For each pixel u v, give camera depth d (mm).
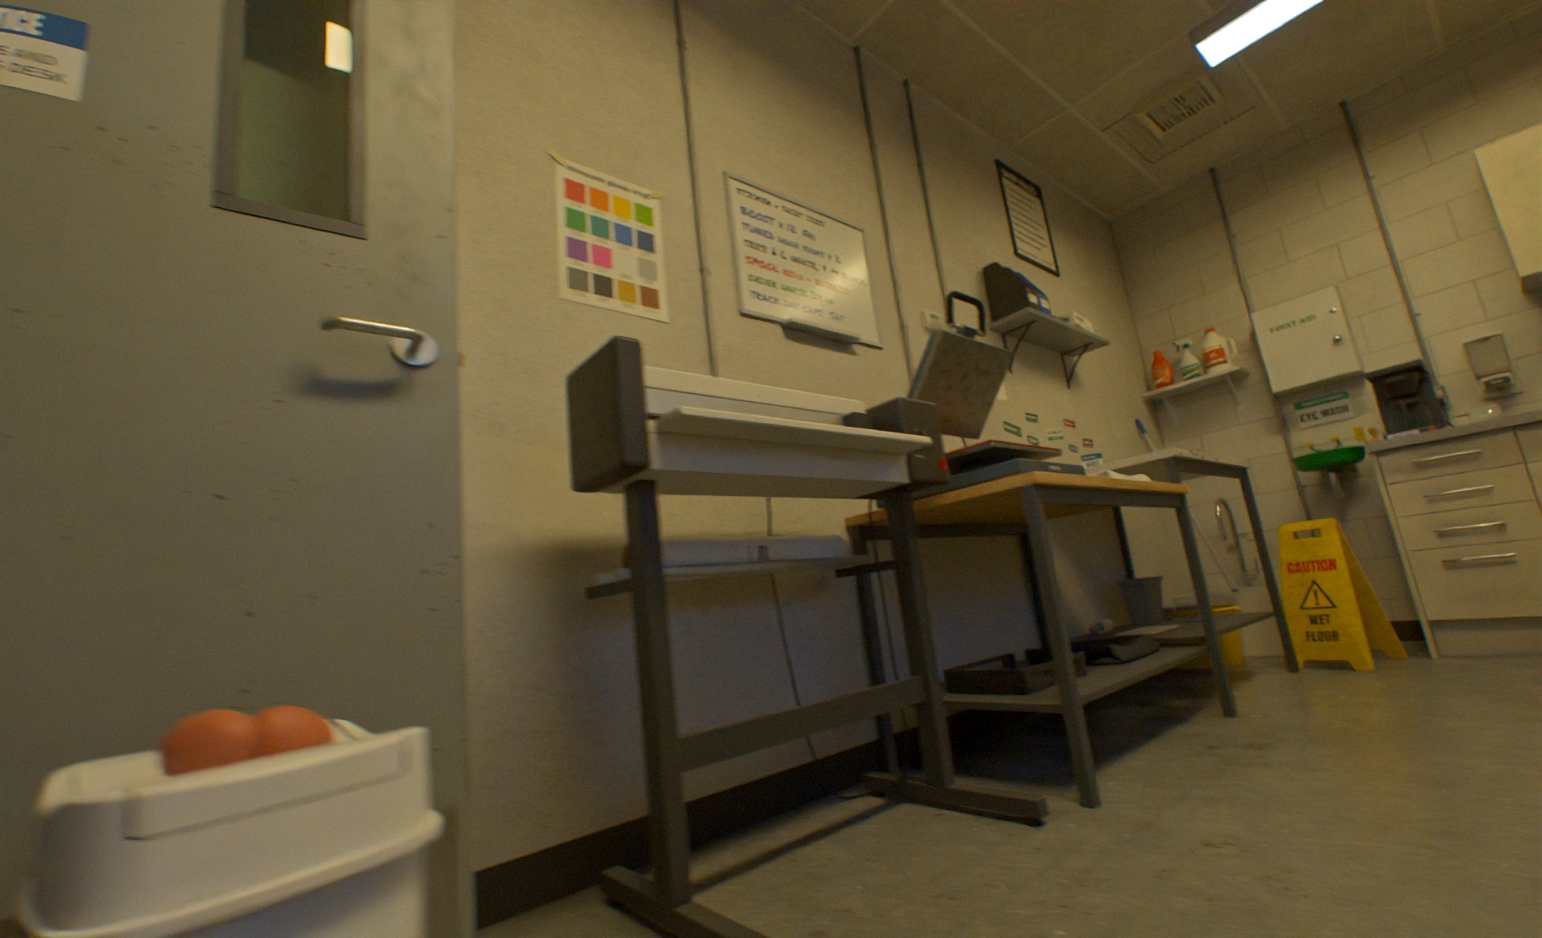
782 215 2162
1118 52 2881
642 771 1445
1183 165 3768
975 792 1467
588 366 1198
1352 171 3351
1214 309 3801
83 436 811
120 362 847
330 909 494
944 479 1656
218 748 527
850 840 1411
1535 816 1137
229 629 854
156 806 440
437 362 1089
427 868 926
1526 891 906
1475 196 3014
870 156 2596
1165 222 4018
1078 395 3353
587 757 1375
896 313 2464
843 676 1888
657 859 1091
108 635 786
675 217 1865
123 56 919
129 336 858
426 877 923
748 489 1417
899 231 2607
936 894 1114
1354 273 3331
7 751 718
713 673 1616
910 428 1610
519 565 1373
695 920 1003
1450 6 2829
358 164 1078
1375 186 3282
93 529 798
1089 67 2948
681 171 1920
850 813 1590
